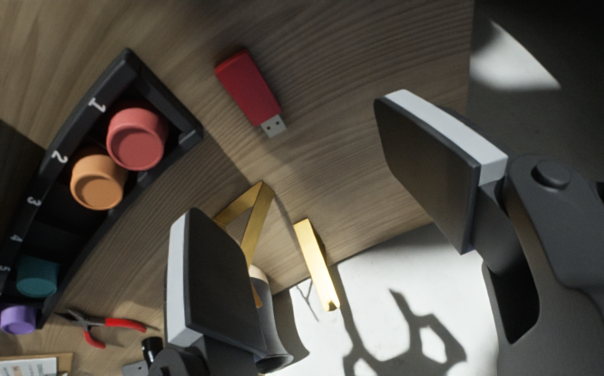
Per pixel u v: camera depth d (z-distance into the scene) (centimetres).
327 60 7.0
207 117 7.7
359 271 31.4
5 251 5.8
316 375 34.0
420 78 8.8
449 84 9.3
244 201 14.8
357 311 31.9
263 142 10.7
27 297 9.5
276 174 13.7
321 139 12.0
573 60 18.5
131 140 5.6
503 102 23.4
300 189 16.0
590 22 15.7
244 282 5.5
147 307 21.3
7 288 7.8
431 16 5.4
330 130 11.5
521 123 23.3
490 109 24.1
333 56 6.8
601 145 20.3
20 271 7.0
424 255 29.2
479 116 24.8
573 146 21.7
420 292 29.7
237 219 16.4
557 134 22.1
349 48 6.6
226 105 7.5
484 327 28.1
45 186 5.1
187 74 5.3
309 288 33.4
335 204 19.3
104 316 18.1
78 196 6.1
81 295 13.7
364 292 31.5
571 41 17.7
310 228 19.7
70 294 12.7
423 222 26.5
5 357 12.3
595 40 16.3
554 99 21.0
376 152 14.4
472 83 24.0
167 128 6.7
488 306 27.7
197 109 7.1
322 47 6.3
